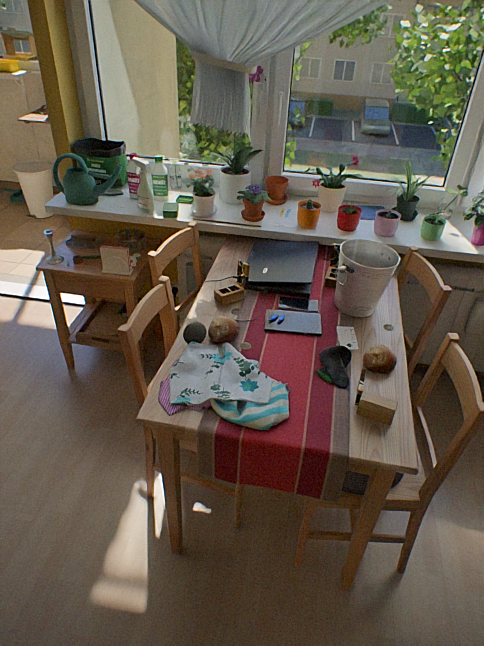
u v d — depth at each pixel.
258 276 1.811
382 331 1.646
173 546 1.734
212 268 1.937
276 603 1.642
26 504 1.900
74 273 2.123
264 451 1.256
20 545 1.768
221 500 1.947
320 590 1.682
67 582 1.670
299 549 1.660
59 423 2.233
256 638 1.555
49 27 1.978
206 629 1.570
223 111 1.723
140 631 1.558
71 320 2.862
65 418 2.258
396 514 1.928
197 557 1.758
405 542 1.624
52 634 1.541
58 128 2.217
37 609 1.598
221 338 1.542
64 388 2.413
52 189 3.895
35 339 2.709
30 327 2.793
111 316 2.493
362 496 1.467
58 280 2.192
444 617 1.628
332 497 1.309
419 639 1.571
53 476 2.006
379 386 1.429
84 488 1.967
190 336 1.511
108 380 2.471
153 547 1.781
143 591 1.657
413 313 2.330
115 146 2.349
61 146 2.265
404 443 1.261
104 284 2.161
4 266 3.320
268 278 1.791
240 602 1.640
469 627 1.606
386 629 1.591
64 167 2.325
